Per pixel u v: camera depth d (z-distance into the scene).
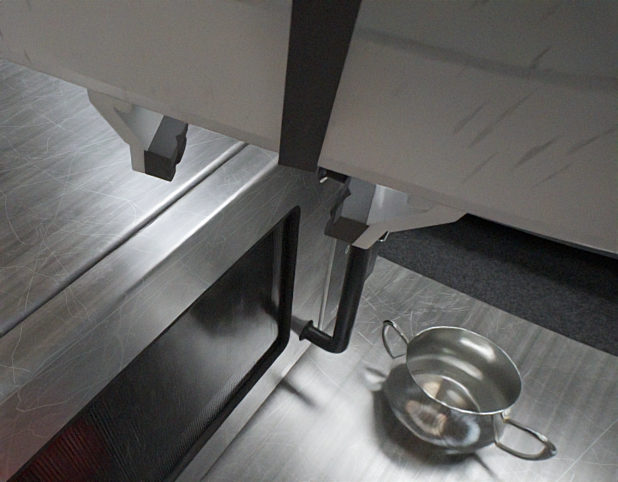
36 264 0.244
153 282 0.239
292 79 0.088
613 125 0.086
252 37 0.092
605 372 0.499
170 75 0.108
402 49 0.084
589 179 0.096
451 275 1.709
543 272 1.680
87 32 0.106
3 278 0.240
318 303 0.476
